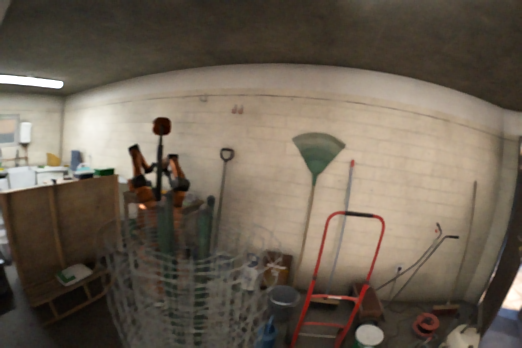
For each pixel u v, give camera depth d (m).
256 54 1.845
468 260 1.376
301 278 2.152
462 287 1.390
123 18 1.121
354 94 1.788
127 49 1.696
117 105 2.886
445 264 1.515
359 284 1.820
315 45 1.470
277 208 2.179
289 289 1.821
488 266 1.167
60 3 0.730
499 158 1.150
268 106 2.105
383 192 1.779
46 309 1.178
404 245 1.719
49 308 1.208
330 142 1.928
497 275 0.939
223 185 2.286
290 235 2.156
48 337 0.913
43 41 1.124
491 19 0.314
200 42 1.636
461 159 1.402
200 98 2.237
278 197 2.165
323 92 1.895
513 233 0.845
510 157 1.024
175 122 2.516
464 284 1.380
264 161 2.180
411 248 1.688
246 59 2.002
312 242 2.079
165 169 2.215
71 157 3.297
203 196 2.473
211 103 2.322
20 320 0.894
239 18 1.211
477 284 1.244
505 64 0.504
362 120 1.791
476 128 1.276
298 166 2.063
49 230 1.613
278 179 2.147
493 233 1.191
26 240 1.349
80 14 0.931
